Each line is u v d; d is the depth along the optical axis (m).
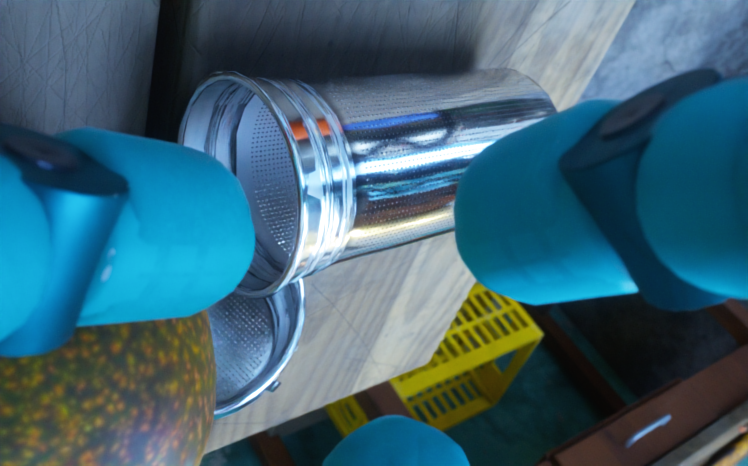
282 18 0.174
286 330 0.201
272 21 0.173
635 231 0.068
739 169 0.052
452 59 0.221
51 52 0.148
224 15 0.164
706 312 2.188
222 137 0.183
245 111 0.181
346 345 0.319
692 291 0.068
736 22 2.133
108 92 0.162
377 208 0.164
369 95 0.169
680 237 0.059
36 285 0.063
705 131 0.056
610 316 2.470
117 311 0.078
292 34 0.179
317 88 0.164
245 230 0.089
